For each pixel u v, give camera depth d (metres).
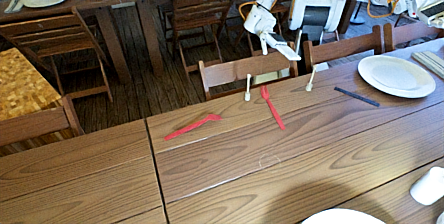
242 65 1.046
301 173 0.666
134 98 2.029
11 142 0.814
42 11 1.497
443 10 0.657
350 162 0.689
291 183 0.645
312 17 1.133
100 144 0.745
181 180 0.655
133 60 2.442
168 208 0.601
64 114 0.851
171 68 2.333
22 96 1.005
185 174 0.668
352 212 0.503
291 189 0.633
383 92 0.904
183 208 0.600
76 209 0.600
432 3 0.717
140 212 0.594
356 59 2.413
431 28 1.322
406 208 0.594
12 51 1.266
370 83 0.909
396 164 0.683
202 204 0.607
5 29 1.340
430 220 0.573
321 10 1.117
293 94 0.901
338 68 1.017
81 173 0.673
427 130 0.770
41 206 0.606
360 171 0.668
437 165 0.679
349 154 0.709
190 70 2.183
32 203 0.612
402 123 0.793
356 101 0.871
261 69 1.074
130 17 3.178
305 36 1.199
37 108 0.955
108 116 1.883
